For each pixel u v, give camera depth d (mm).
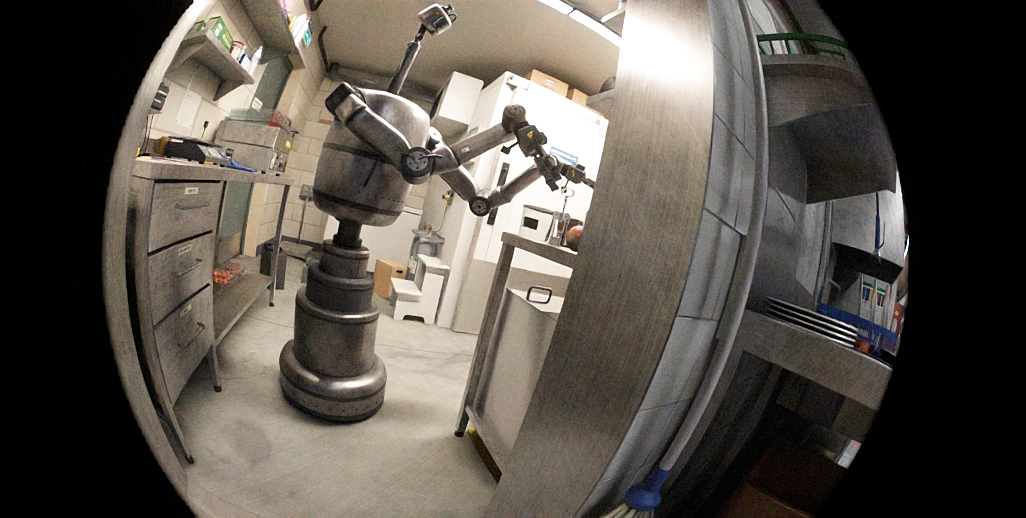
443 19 1044
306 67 2467
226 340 1173
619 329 482
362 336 1146
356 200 1009
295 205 3593
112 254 147
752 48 319
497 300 1199
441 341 2317
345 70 3455
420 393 1531
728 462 683
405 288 2528
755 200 346
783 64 340
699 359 457
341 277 1116
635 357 438
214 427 616
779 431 843
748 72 413
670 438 490
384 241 3577
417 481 902
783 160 524
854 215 717
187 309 573
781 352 330
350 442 978
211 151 816
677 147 429
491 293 1203
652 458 482
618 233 527
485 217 2495
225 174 738
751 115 424
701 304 420
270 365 1207
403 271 2964
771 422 941
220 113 1160
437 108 3058
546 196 2667
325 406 1013
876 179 326
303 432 904
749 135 424
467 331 2618
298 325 1061
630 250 495
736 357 416
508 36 2318
